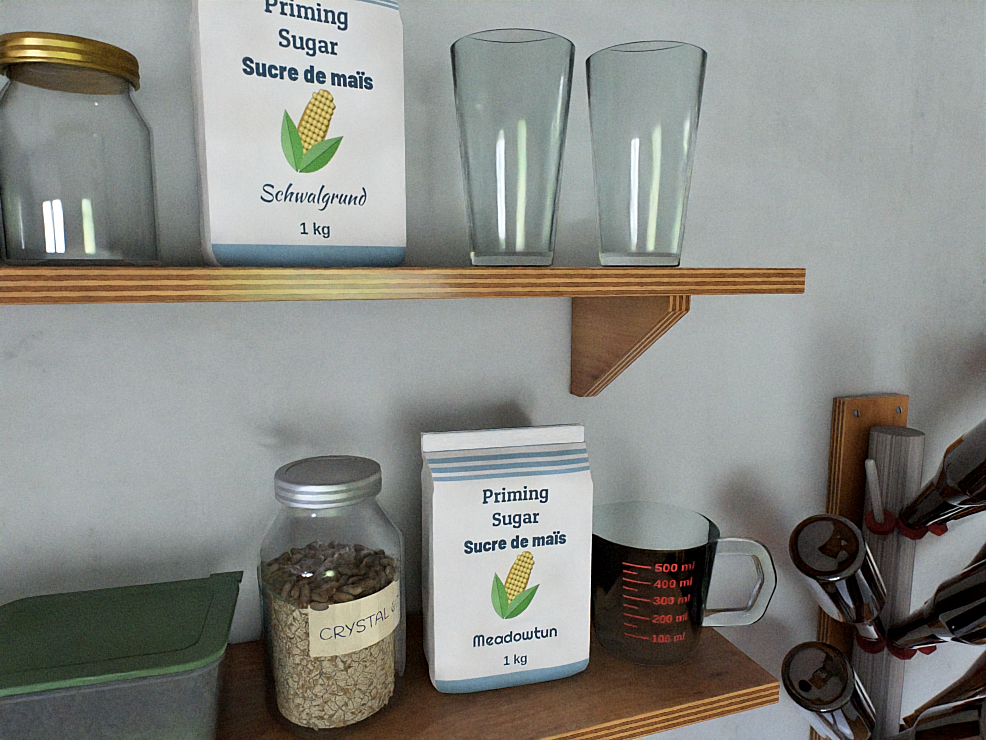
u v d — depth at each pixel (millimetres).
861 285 732
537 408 626
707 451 695
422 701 488
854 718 681
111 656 402
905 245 745
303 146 407
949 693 866
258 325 538
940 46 724
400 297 381
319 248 418
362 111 419
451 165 571
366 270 373
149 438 523
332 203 419
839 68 686
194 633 427
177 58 496
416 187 564
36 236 482
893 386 766
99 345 504
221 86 383
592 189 616
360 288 373
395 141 433
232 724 463
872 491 666
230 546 553
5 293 320
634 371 655
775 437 721
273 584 460
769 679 515
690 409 681
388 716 472
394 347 576
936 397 790
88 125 484
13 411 491
